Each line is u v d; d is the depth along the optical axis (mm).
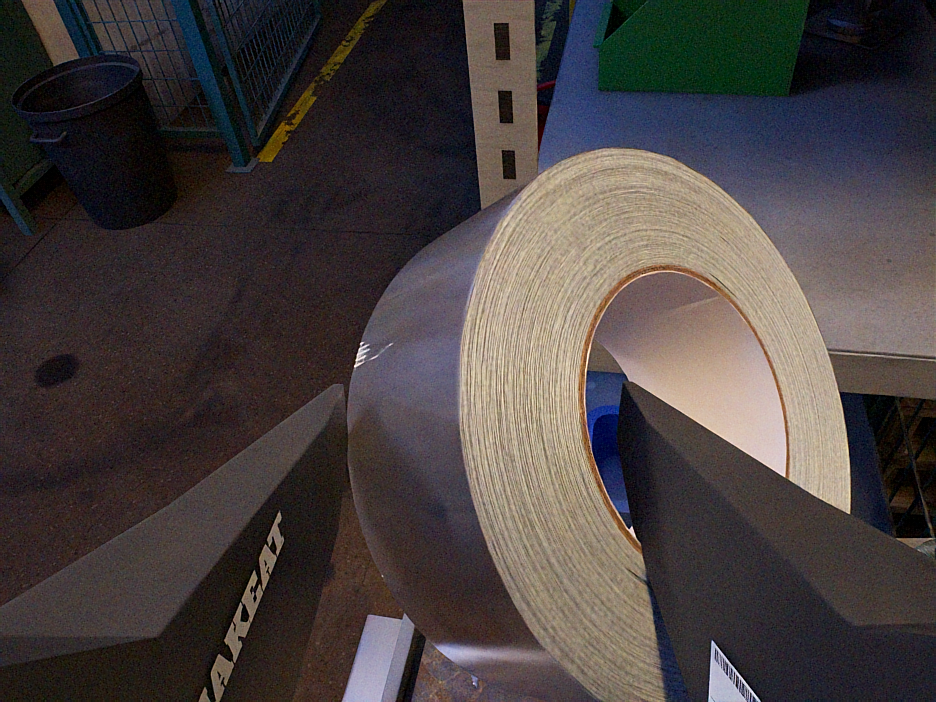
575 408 99
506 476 90
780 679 67
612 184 113
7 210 2601
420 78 3041
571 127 741
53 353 2031
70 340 2064
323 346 1954
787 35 705
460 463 87
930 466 1238
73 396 1904
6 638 53
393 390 102
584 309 104
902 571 63
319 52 3327
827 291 541
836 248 575
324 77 3132
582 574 94
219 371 1922
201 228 2401
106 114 2150
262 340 1992
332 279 2151
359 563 1493
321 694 1314
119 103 2166
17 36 2368
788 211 613
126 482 1690
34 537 1604
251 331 2022
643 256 114
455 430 88
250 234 2351
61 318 2137
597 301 106
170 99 2951
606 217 111
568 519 94
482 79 403
